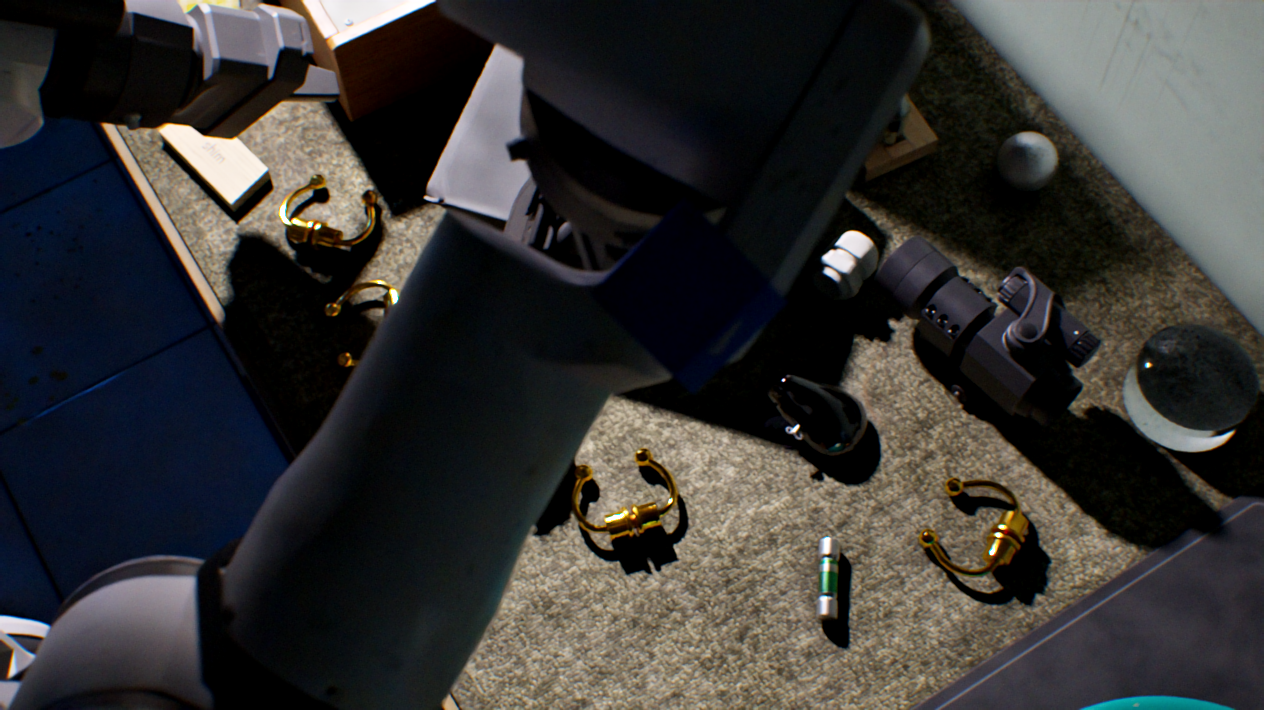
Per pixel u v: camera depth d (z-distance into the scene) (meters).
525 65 0.441
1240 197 1.072
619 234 0.536
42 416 2.000
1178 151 1.106
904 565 1.045
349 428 0.431
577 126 0.482
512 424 0.422
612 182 0.484
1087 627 1.020
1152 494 1.065
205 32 1.025
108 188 2.155
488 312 0.417
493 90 1.129
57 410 2.003
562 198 0.525
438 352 0.421
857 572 1.043
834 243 1.128
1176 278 1.141
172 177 1.193
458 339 0.419
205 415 1.997
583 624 1.030
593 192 0.488
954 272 1.076
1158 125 1.111
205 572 0.447
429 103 1.221
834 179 0.411
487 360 0.418
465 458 0.422
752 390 1.105
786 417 1.072
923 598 1.034
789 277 0.418
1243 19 0.984
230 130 1.102
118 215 2.135
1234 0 0.983
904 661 1.015
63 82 0.972
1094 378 1.105
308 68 1.056
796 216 0.412
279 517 0.434
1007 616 1.028
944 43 1.240
